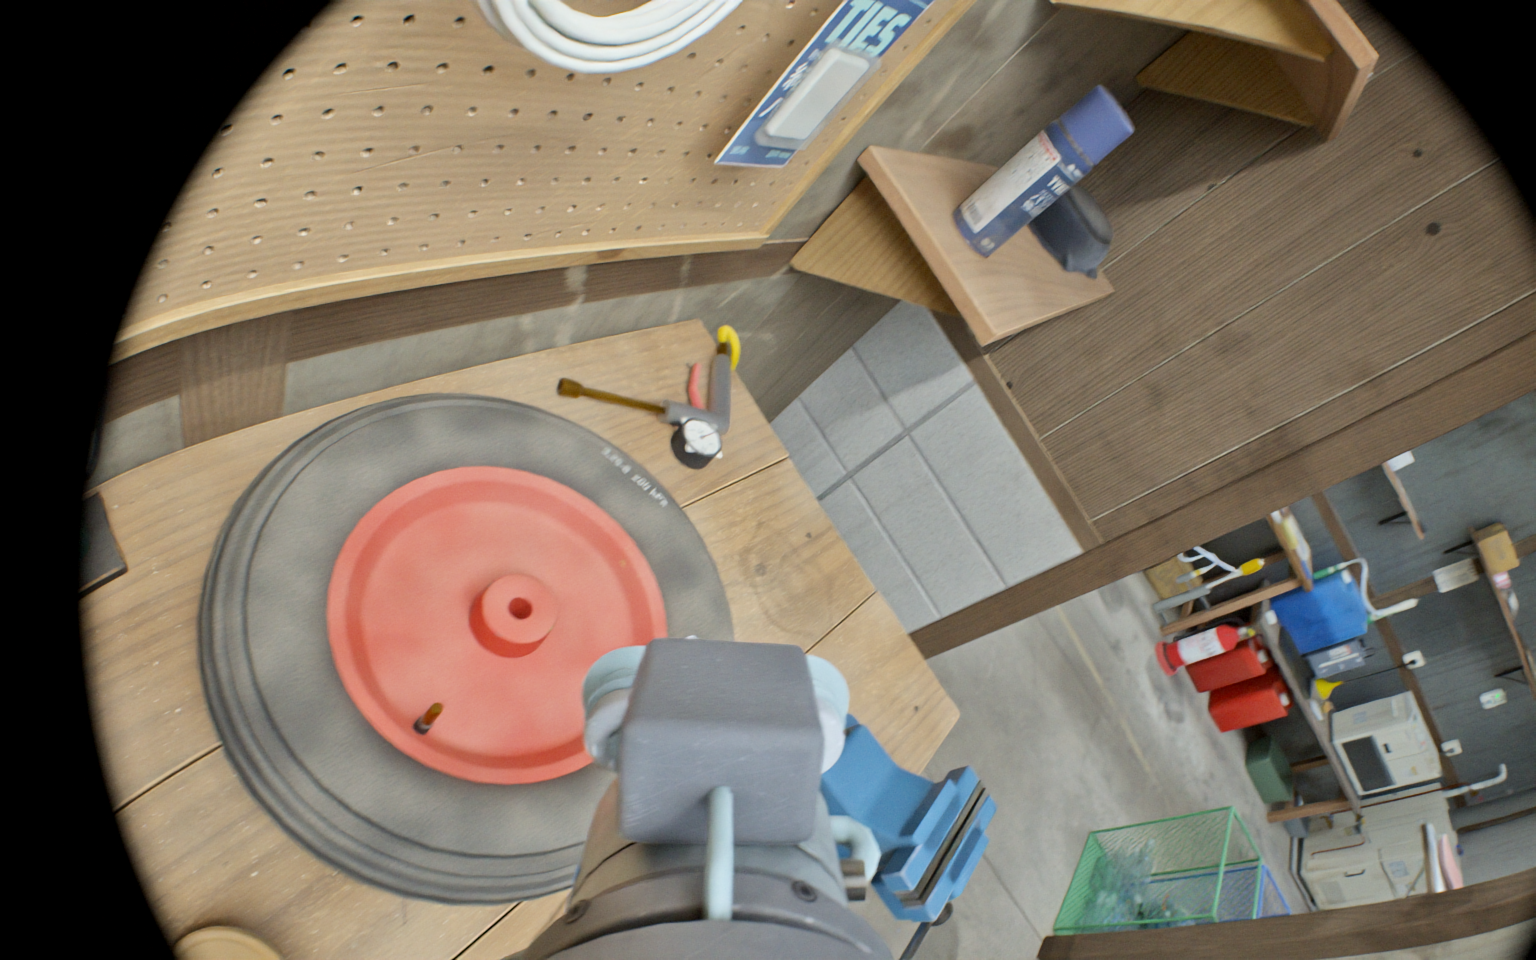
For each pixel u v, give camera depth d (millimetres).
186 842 334
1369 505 3182
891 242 749
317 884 377
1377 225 894
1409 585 3212
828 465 1631
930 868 555
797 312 1035
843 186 729
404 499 443
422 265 380
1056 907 2137
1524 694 3058
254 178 249
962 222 718
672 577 553
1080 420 1270
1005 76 695
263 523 367
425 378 560
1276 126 910
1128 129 611
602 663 192
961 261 699
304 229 301
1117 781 2685
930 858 559
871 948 94
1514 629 2818
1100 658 2984
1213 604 3836
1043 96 805
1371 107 828
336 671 374
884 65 488
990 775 2169
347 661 383
